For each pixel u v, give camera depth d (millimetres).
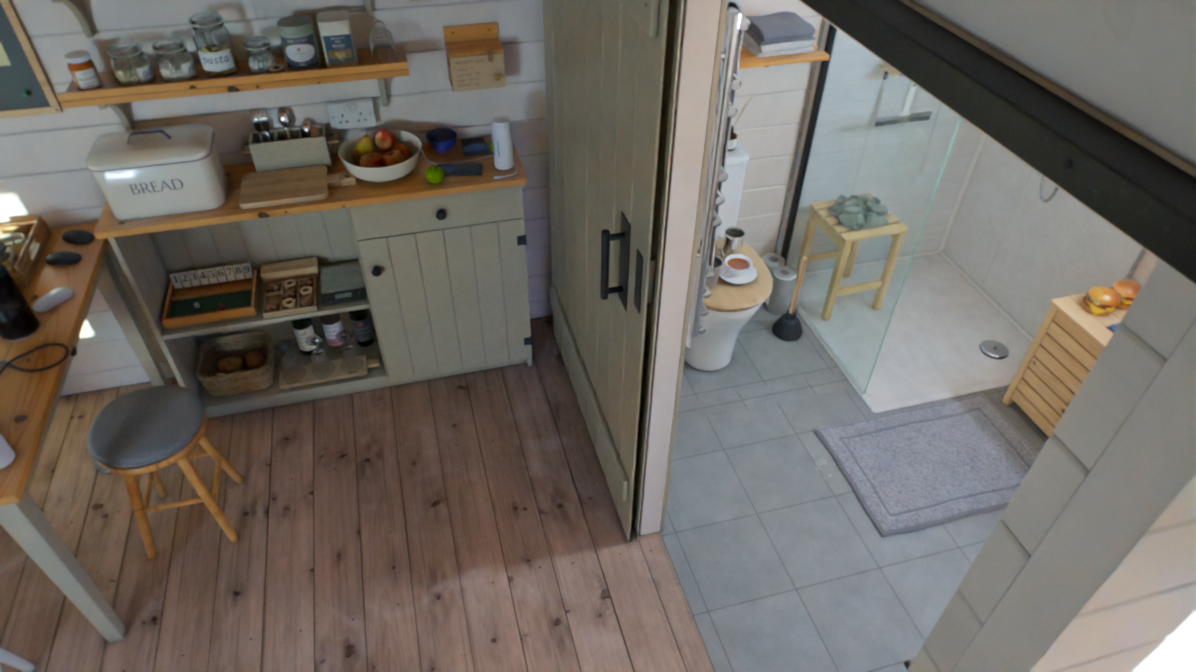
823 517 2668
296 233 2858
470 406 3040
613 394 2408
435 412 3014
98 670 2241
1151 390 641
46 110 2365
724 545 2579
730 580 2482
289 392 2963
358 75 2362
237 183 2544
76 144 2465
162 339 2662
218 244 2805
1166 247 550
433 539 2584
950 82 732
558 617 2381
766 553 2558
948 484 2774
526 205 3057
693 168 1694
